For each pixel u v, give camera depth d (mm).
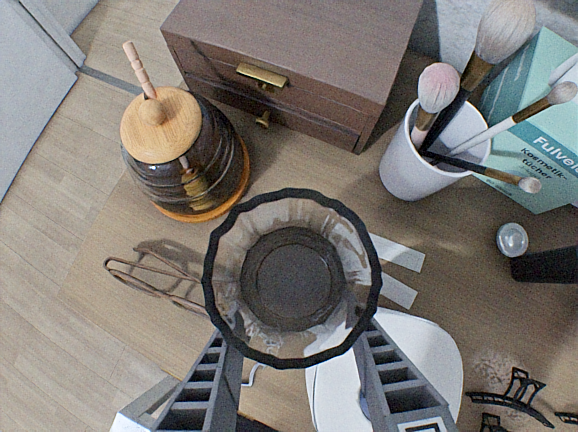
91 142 1182
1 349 1012
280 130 351
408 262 317
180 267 321
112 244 326
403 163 267
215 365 125
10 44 884
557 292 307
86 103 1221
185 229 329
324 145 346
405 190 303
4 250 1094
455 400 207
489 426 265
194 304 274
